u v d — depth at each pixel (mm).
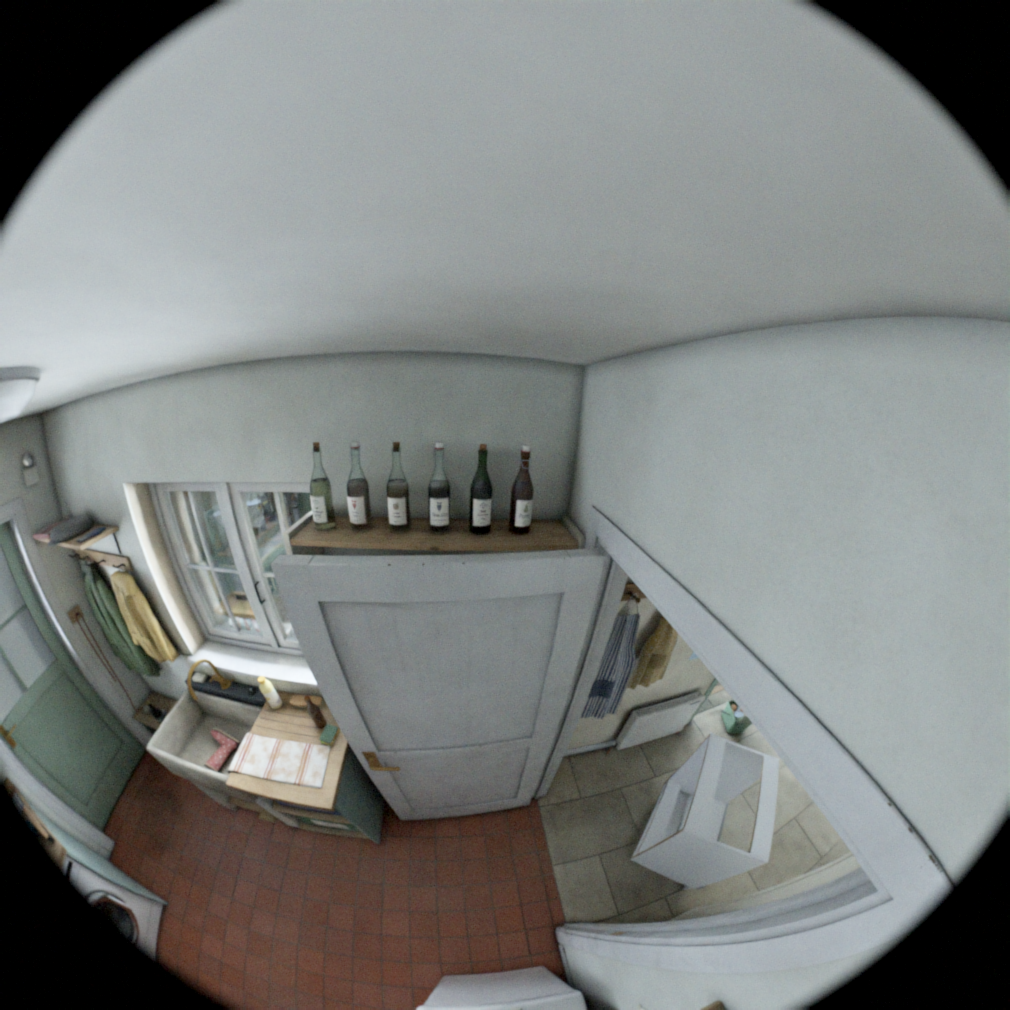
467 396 869
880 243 67
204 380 675
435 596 675
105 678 706
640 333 439
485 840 1153
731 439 358
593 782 1542
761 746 1584
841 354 185
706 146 71
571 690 1009
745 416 329
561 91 58
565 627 807
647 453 574
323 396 790
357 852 938
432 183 126
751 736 1698
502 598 734
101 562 730
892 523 149
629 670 1360
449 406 871
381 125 73
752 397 314
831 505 215
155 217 67
